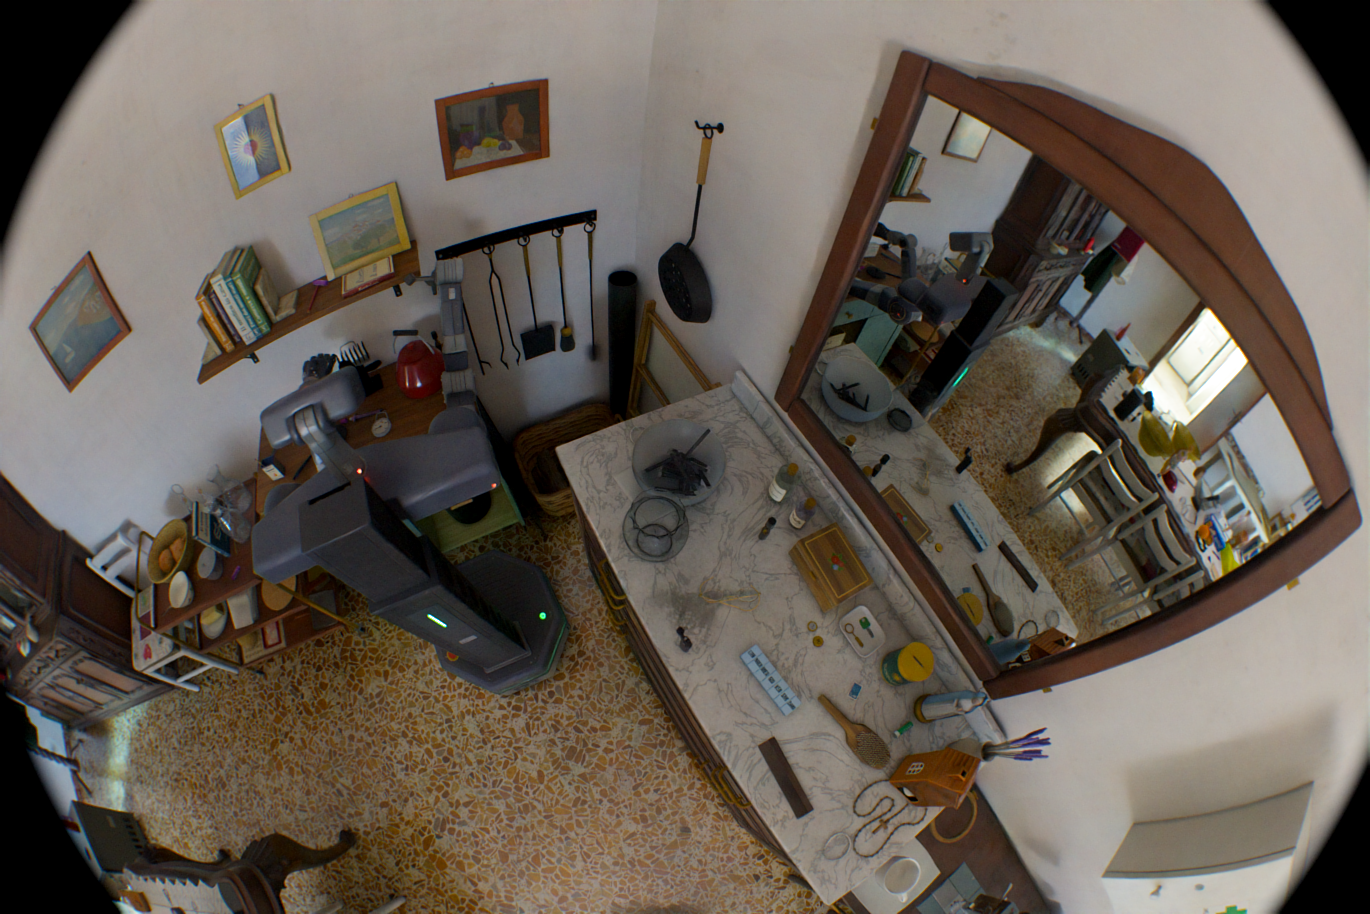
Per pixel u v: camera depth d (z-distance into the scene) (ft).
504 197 3.498
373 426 3.612
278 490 2.027
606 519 3.173
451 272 2.960
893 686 2.745
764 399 3.703
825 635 2.912
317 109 1.778
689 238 3.790
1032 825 2.179
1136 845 1.068
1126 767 1.414
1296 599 0.530
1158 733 1.230
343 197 2.524
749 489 3.477
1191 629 1.035
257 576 2.887
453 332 3.163
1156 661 1.286
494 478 2.416
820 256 2.577
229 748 3.126
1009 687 2.169
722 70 2.422
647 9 2.518
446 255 3.596
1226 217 0.551
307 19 1.095
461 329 3.196
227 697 3.559
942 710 2.397
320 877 2.618
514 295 4.478
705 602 2.944
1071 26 0.679
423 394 3.839
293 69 1.360
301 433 1.645
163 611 2.270
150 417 2.173
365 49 1.645
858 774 2.383
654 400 6.163
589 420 6.653
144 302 1.539
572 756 4.593
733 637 2.834
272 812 2.895
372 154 2.410
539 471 6.503
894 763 2.433
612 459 3.453
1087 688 1.717
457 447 2.336
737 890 3.830
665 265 3.867
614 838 4.081
